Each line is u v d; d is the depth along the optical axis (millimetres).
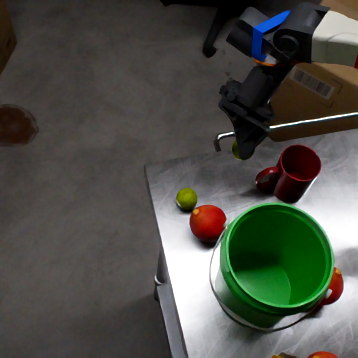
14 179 2037
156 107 2242
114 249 1941
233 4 2427
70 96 2232
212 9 2524
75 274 1887
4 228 1944
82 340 1786
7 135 2122
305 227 863
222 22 2379
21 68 2278
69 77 2277
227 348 934
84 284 1873
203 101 2275
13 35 2268
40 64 2296
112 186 2057
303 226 865
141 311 1846
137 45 2387
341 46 760
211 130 2211
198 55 2389
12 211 1977
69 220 1978
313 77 1804
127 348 1786
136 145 2149
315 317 972
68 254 1918
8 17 2175
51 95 2227
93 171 2080
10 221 1958
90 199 2024
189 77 2328
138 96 2260
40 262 1897
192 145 2170
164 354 1787
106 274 1896
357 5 1881
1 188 2015
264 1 2576
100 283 1879
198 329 945
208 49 2329
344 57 773
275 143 1137
